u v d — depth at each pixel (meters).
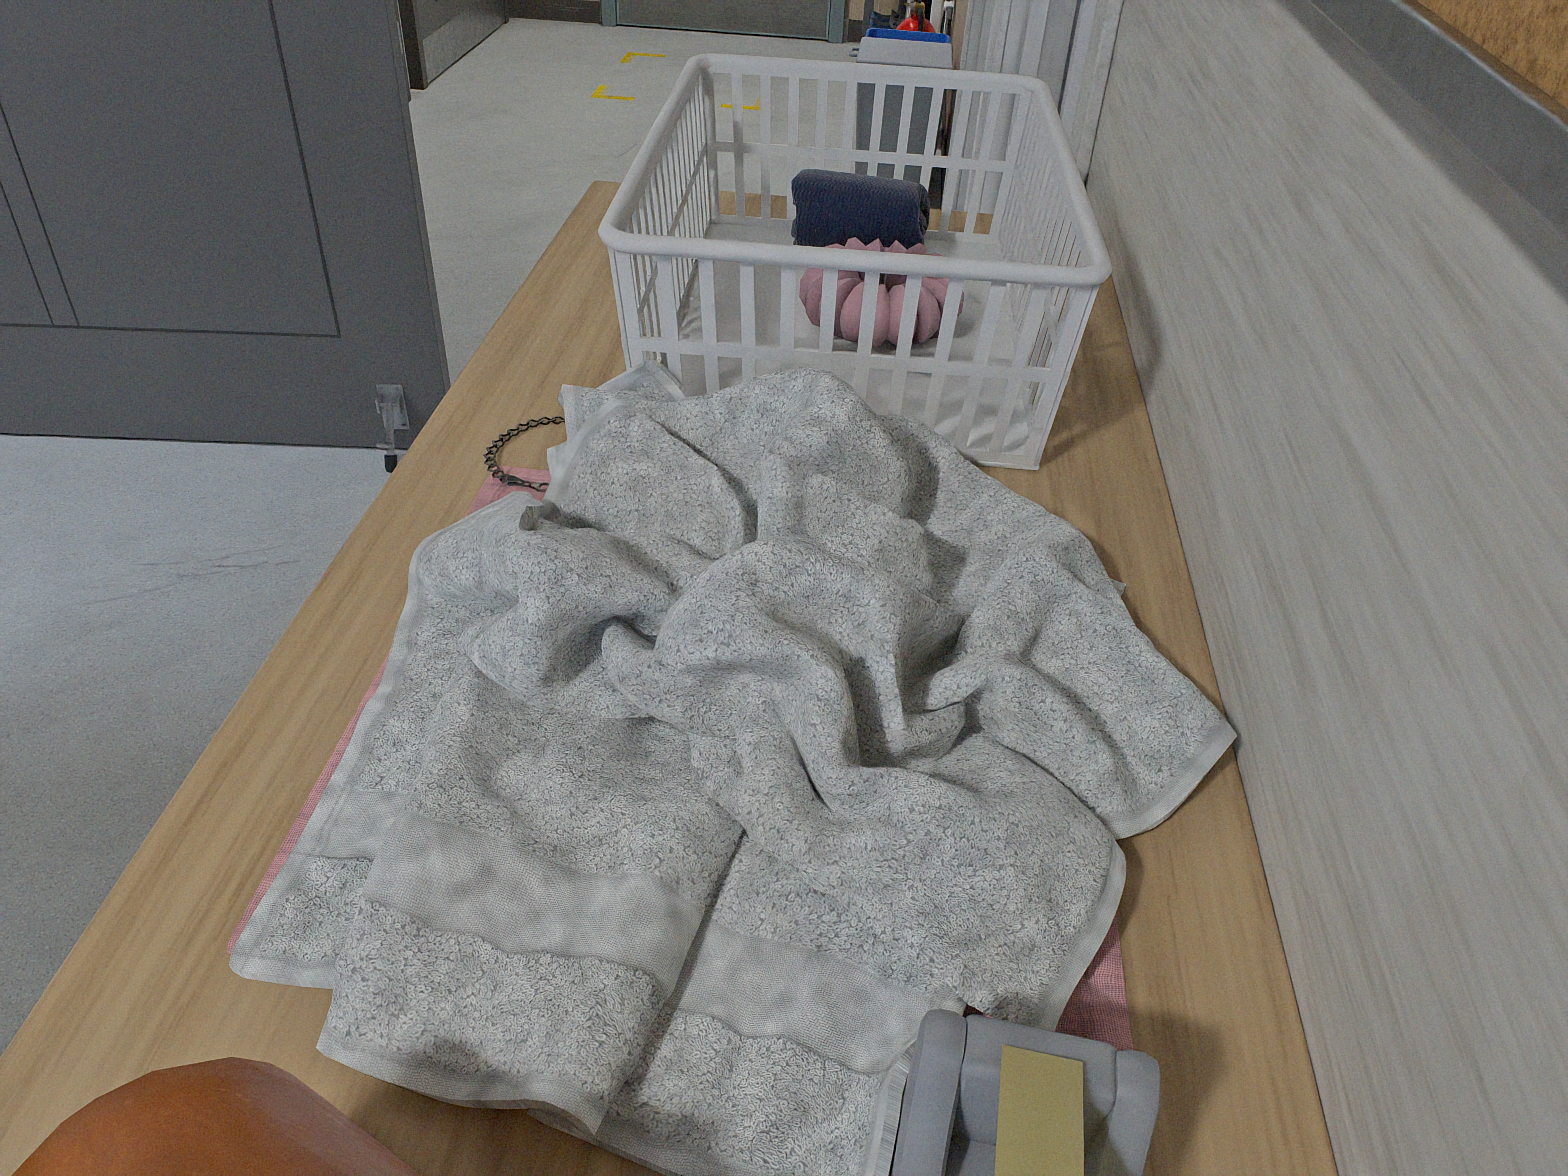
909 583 0.439
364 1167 0.222
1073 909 0.346
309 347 2.177
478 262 3.039
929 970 0.336
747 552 0.365
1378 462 0.335
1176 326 0.583
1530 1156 0.229
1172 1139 0.314
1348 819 0.330
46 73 1.858
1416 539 0.307
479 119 3.943
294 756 0.407
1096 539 0.529
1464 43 0.271
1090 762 0.391
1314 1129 0.317
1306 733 0.367
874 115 0.741
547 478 0.546
